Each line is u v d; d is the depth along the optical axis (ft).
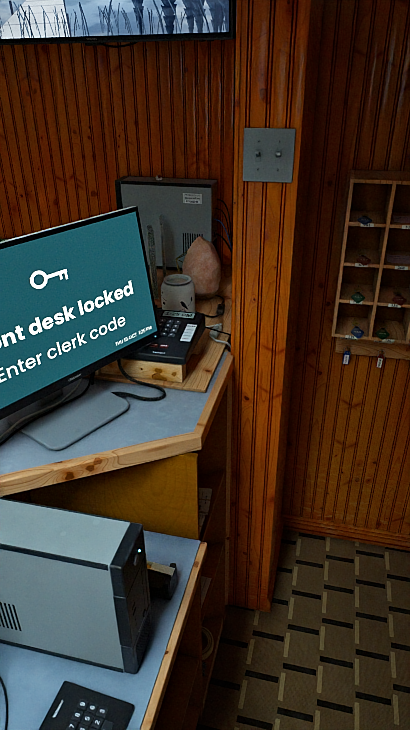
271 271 4.468
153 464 4.021
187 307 5.327
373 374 6.294
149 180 6.420
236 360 4.966
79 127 6.595
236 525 6.009
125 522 3.152
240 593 6.557
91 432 3.940
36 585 3.131
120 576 2.896
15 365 3.485
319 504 7.452
